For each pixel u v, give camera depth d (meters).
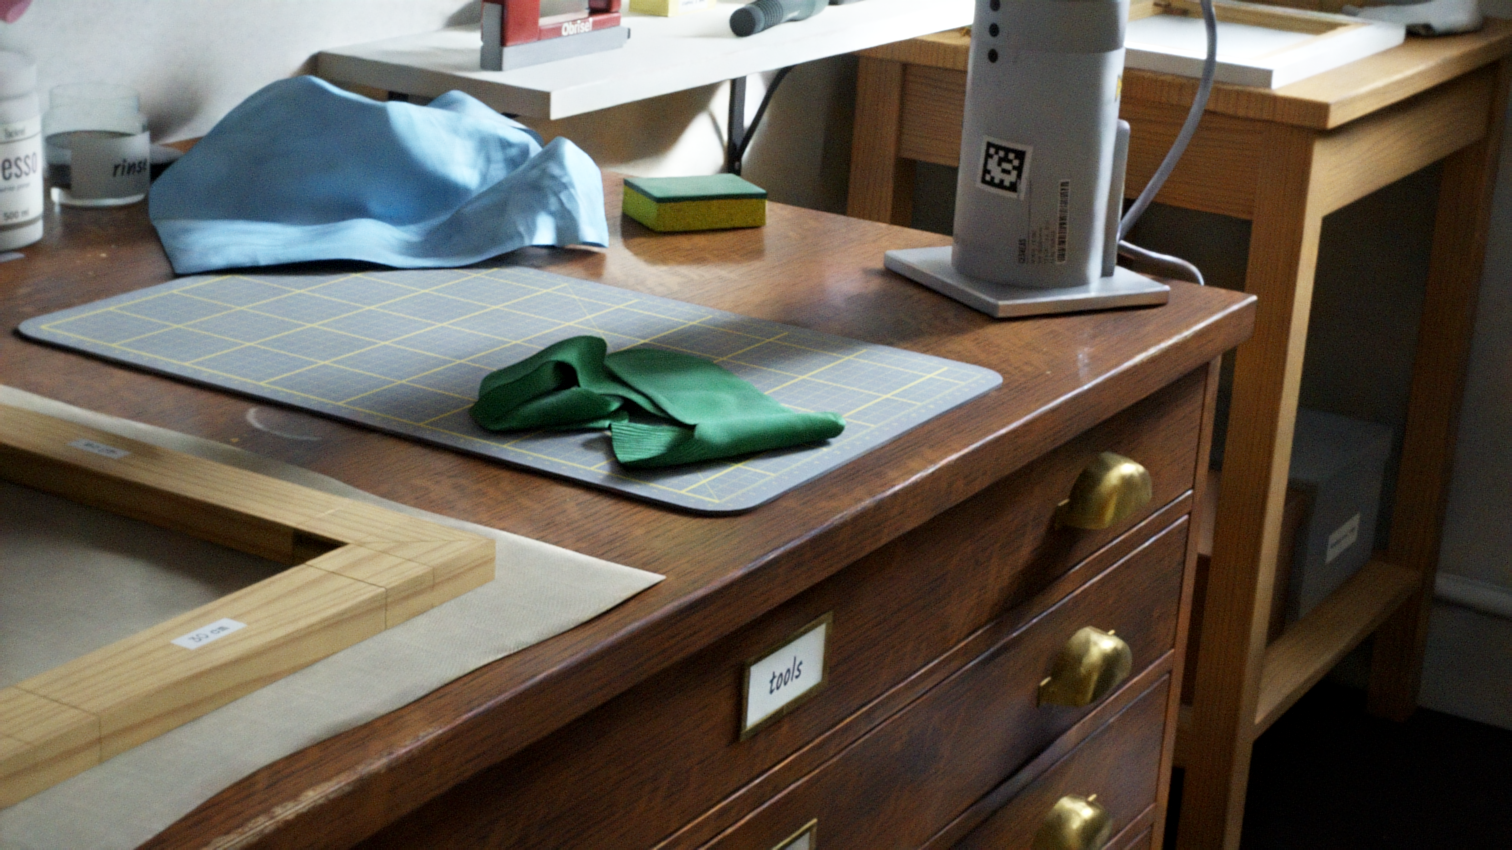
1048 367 1.456
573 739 1.061
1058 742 1.542
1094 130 1.561
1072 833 1.541
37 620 1.022
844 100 2.792
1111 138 1.578
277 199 1.660
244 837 0.865
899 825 1.365
